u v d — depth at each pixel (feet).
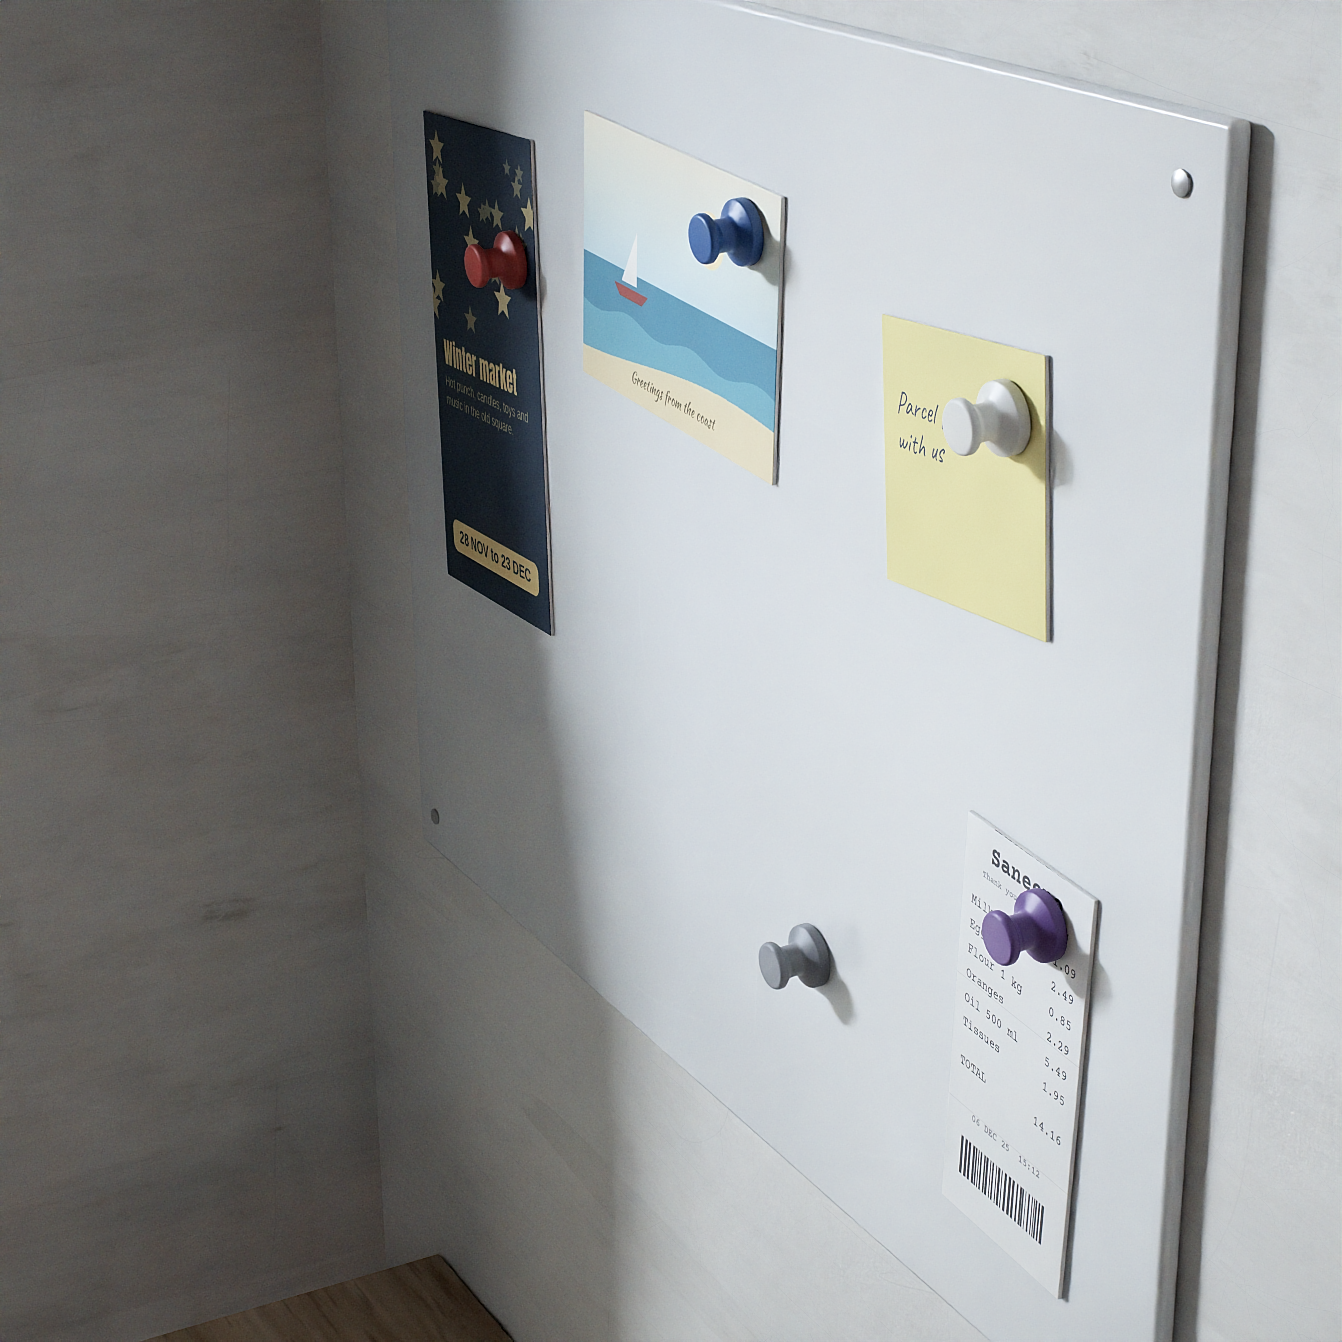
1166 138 2.556
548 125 3.670
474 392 4.017
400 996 4.855
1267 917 2.679
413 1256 5.043
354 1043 5.002
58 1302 4.874
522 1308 4.610
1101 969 2.891
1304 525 2.529
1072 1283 3.048
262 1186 5.003
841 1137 3.458
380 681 4.665
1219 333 2.543
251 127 4.379
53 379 4.352
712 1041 3.730
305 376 4.555
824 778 3.333
